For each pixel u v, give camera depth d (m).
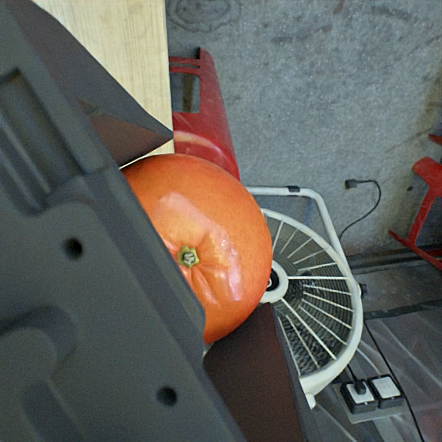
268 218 1.225
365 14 1.093
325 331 1.019
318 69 1.151
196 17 1.007
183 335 0.053
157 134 0.110
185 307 0.059
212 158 0.720
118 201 0.056
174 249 0.114
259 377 0.106
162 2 0.304
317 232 1.517
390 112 1.283
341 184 1.408
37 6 0.064
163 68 0.330
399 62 1.192
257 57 1.095
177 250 0.114
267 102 1.174
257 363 0.113
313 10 1.058
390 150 1.368
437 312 1.988
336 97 1.213
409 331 2.036
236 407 0.101
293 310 0.979
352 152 1.340
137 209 0.057
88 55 0.078
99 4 0.296
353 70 1.175
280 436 0.085
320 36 1.099
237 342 0.128
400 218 1.565
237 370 0.115
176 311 0.055
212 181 0.122
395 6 1.099
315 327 1.025
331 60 1.144
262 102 1.171
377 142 1.338
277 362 0.108
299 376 0.890
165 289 0.055
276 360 0.109
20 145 0.052
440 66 1.229
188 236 0.114
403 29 1.139
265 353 0.115
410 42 1.165
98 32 0.306
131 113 0.087
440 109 1.316
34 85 0.053
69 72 0.061
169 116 0.355
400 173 1.435
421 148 1.391
